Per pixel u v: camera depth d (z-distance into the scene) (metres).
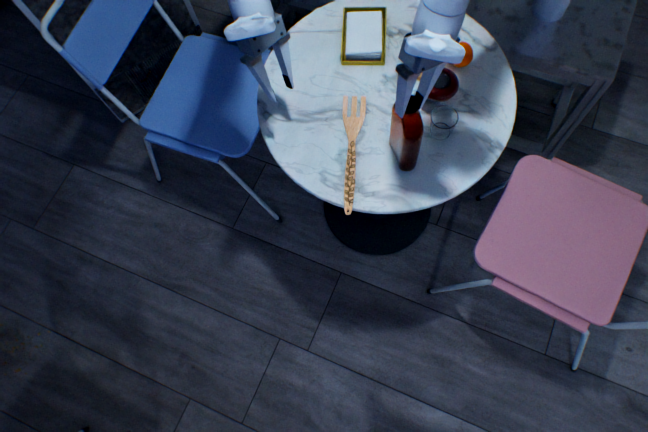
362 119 1.141
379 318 1.723
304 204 1.890
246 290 1.790
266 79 0.980
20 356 1.764
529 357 1.645
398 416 1.610
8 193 1.996
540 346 1.654
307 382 1.666
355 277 1.779
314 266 1.803
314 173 1.110
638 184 1.826
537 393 1.605
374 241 1.800
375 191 1.084
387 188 1.085
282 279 1.795
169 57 1.939
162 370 1.712
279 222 1.863
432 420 1.599
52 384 1.722
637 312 1.670
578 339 1.653
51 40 1.224
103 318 1.791
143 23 1.747
